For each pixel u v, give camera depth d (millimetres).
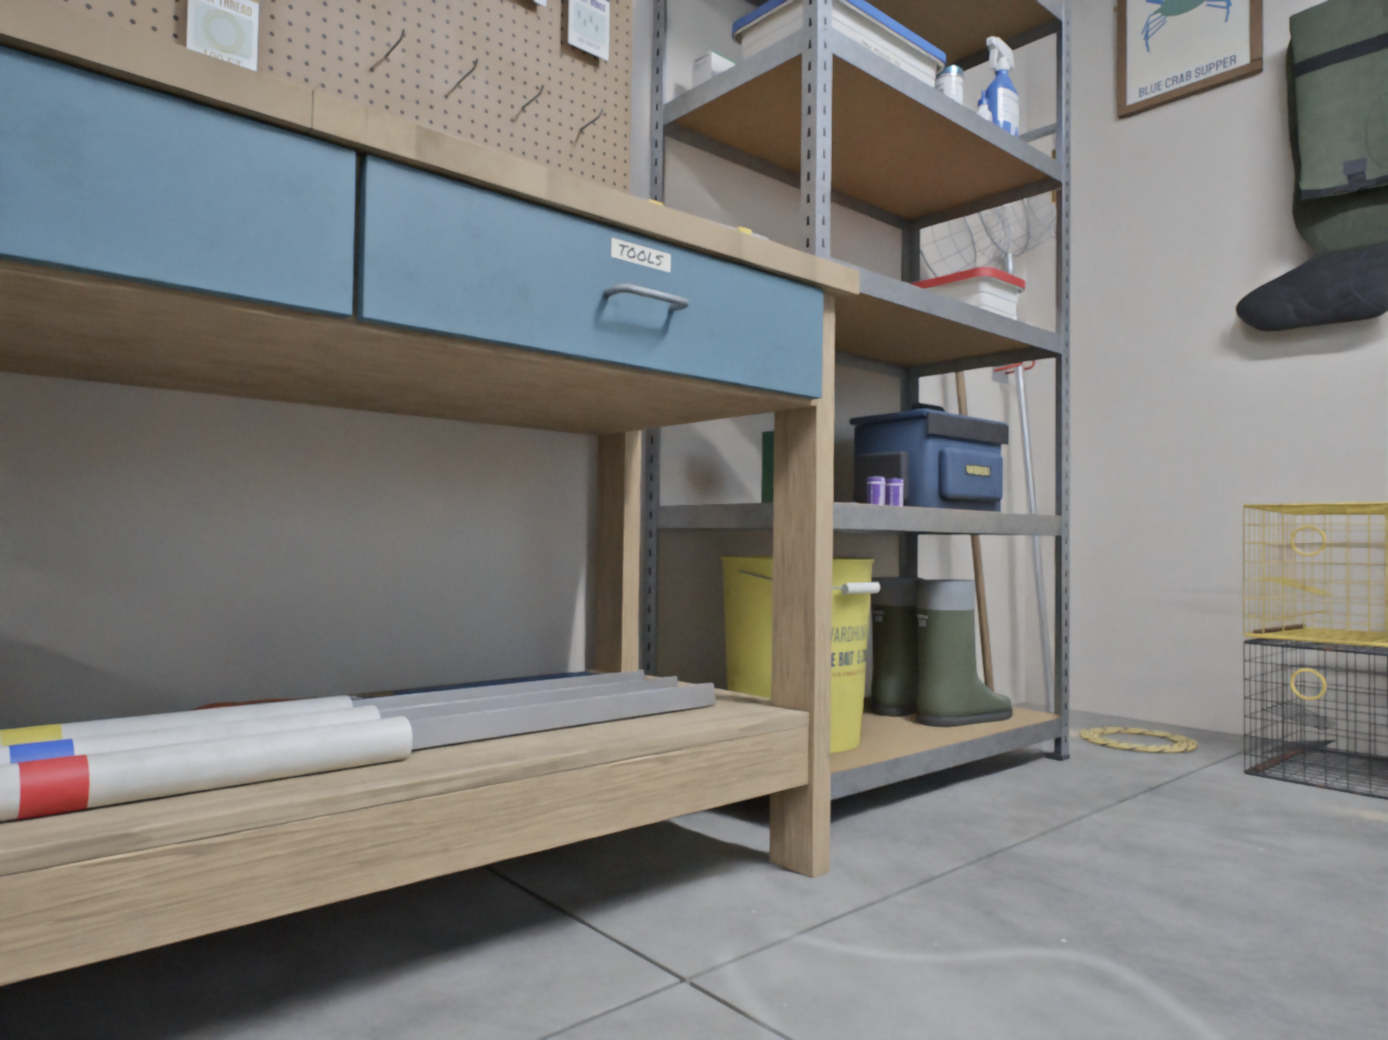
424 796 940
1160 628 2550
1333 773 1992
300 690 1398
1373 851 1479
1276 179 2367
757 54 1646
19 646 1168
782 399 1292
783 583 1383
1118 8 2670
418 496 1528
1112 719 2580
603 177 1760
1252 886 1318
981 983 1014
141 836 771
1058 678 2115
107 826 772
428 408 1421
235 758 886
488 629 1612
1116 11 2694
